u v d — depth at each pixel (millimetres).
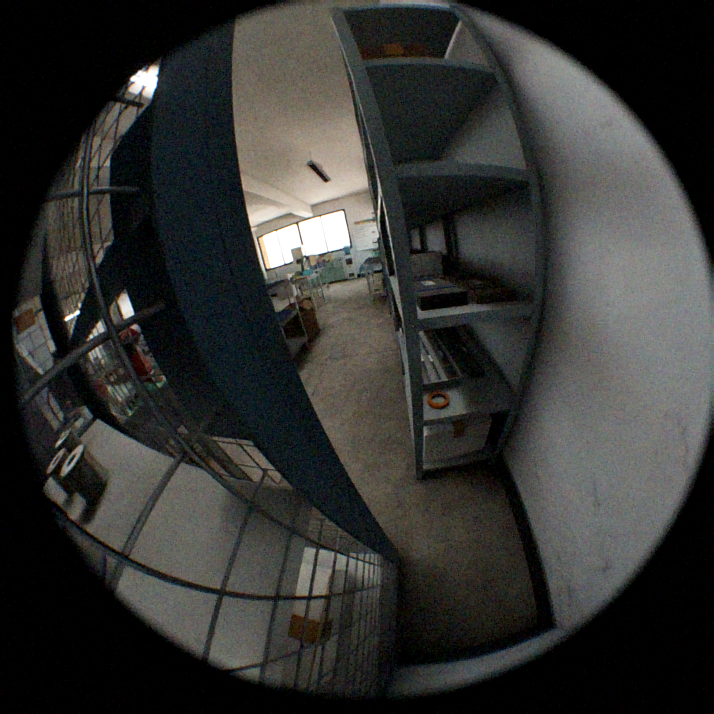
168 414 515
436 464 809
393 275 1158
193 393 108
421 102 325
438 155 752
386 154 305
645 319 126
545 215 325
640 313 136
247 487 108
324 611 126
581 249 251
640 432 122
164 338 88
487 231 652
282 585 52
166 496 89
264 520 86
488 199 559
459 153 598
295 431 96
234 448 1179
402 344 1144
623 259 150
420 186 404
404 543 579
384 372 1734
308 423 118
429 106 343
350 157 3181
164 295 75
